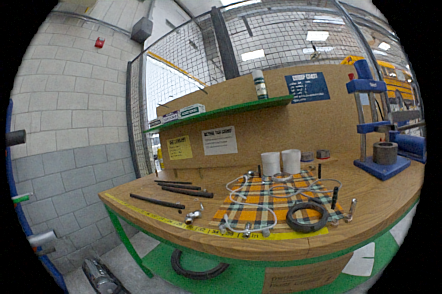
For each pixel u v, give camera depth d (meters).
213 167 0.951
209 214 0.340
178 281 0.471
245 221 0.275
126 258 0.749
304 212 0.239
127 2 0.965
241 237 0.224
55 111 0.518
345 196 0.217
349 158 0.444
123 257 0.750
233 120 0.862
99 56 0.921
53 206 0.378
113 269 0.535
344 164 0.407
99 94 1.031
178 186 0.590
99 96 1.032
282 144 0.752
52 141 0.500
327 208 0.212
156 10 1.651
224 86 0.858
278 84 0.714
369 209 0.117
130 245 0.582
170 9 2.107
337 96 0.553
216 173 0.776
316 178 0.389
